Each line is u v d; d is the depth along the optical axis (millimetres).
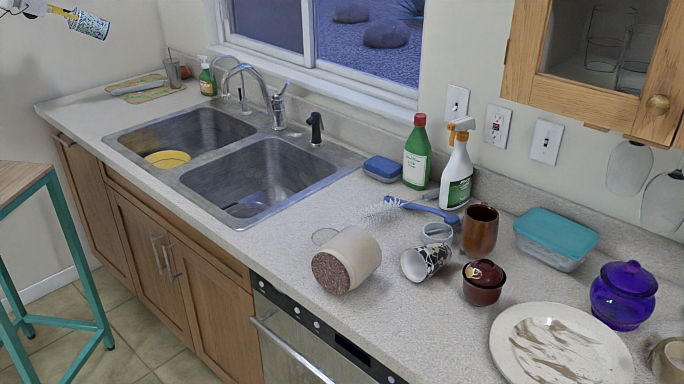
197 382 2102
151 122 2005
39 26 2097
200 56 2162
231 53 2160
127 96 2227
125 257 2228
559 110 941
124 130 1948
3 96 2095
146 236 1950
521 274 1266
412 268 1271
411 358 1056
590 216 1314
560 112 941
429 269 1203
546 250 1311
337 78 1865
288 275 1270
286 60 2021
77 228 2534
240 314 1620
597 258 1313
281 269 1288
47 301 2495
